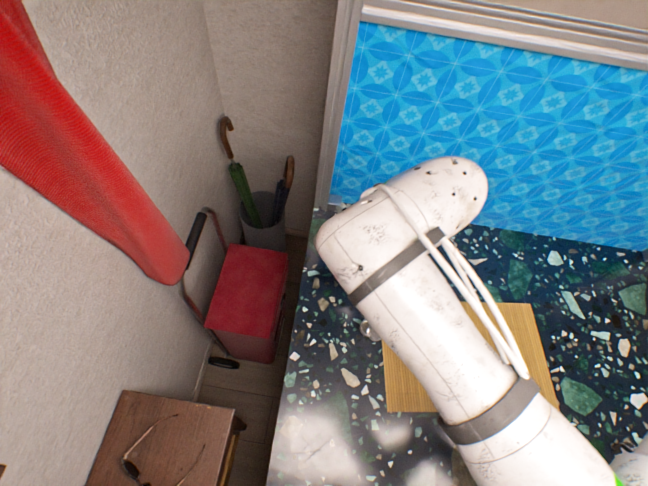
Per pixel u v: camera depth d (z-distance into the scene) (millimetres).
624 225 1026
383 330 392
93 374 776
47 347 621
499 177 919
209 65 1105
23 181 487
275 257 1249
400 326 376
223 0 966
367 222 393
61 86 419
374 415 839
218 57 1122
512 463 333
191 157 1093
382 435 822
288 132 1358
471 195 430
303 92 1188
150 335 1028
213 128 1236
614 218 1004
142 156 816
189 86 992
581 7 855
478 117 765
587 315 1009
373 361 896
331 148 851
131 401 888
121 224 650
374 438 817
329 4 934
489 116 760
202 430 874
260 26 1014
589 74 652
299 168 1534
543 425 340
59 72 542
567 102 707
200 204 1242
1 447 560
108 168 524
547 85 681
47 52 515
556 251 1098
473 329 383
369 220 394
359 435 817
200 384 1630
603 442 860
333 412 834
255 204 1672
